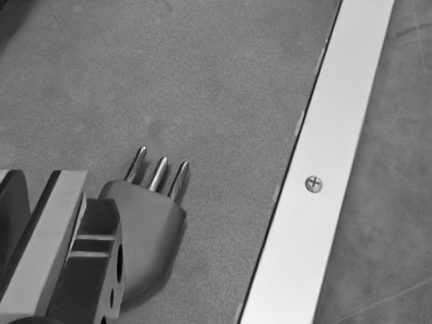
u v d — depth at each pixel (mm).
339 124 257
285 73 276
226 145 255
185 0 306
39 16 306
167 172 249
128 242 213
